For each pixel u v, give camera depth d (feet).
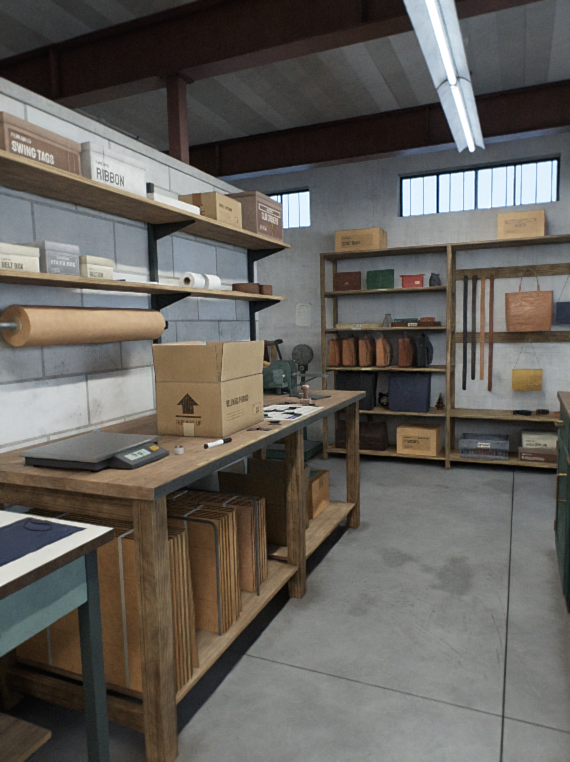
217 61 9.211
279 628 7.724
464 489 13.926
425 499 13.210
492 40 10.763
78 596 4.355
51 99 10.634
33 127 5.625
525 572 9.263
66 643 5.963
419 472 15.605
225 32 9.314
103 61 10.341
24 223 6.611
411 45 10.878
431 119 14.015
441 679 6.539
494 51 11.204
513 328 15.558
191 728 5.835
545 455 15.023
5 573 3.764
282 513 9.164
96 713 4.581
